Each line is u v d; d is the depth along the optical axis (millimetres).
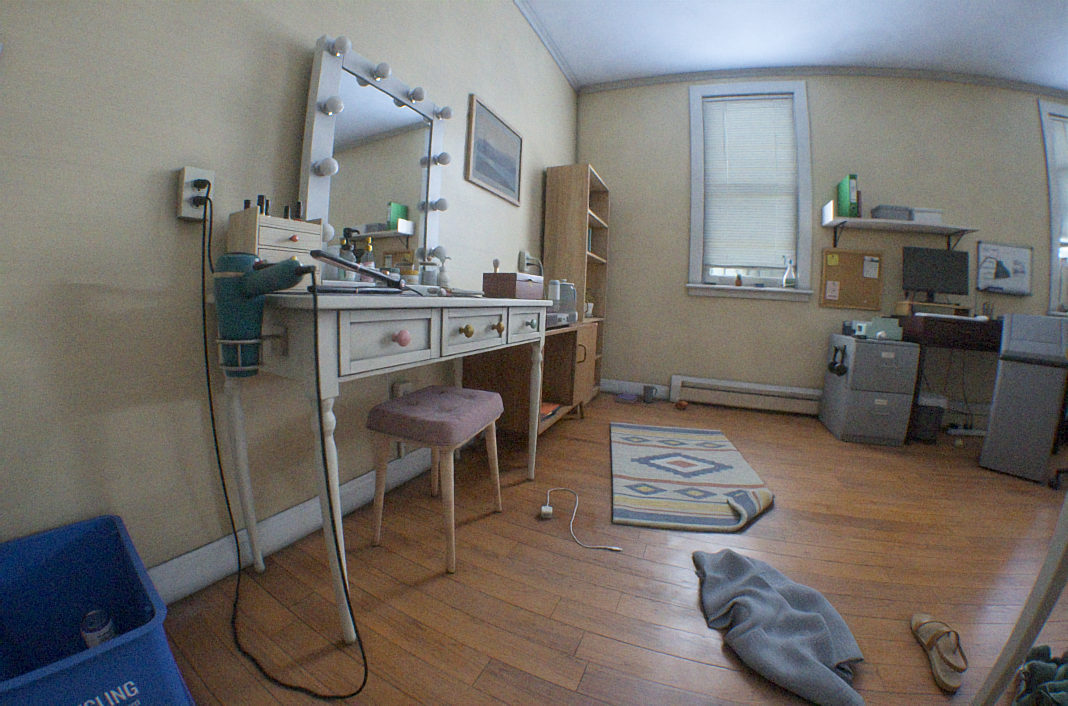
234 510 853
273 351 662
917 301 1941
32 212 437
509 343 1238
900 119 1958
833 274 2300
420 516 1226
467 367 1749
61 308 505
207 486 790
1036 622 282
